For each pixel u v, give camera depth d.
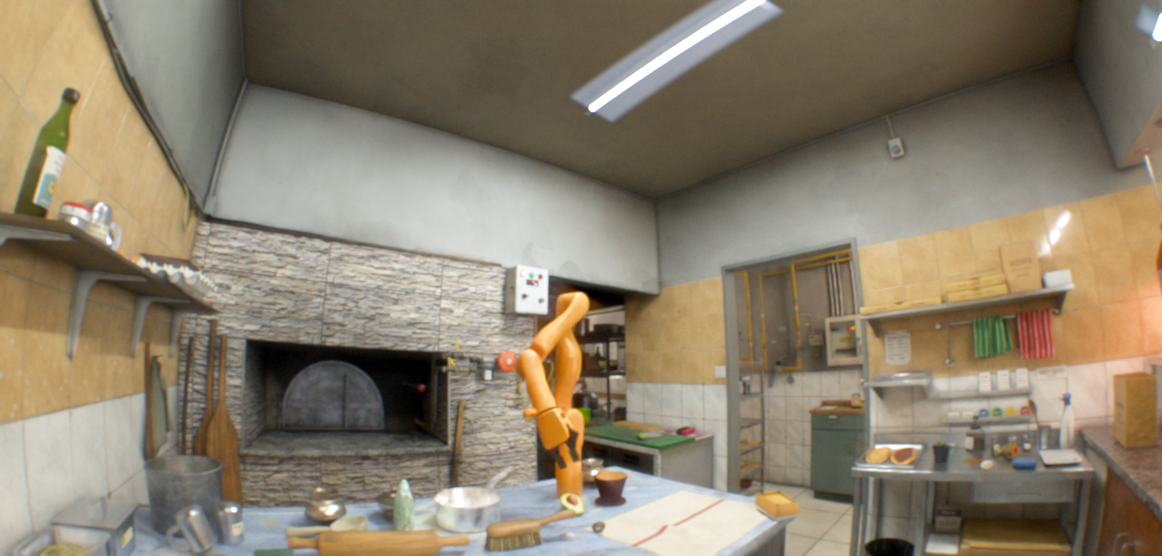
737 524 1.037
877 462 1.560
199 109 1.065
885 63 1.599
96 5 0.317
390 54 1.613
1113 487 0.648
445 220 2.284
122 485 0.625
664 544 0.945
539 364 1.264
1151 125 0.648
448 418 2.012
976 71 1.477
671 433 2.928
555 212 2.817
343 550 0.723
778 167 2.627
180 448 1.141
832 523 2.732
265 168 1.637
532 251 2.649
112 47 0.420
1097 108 1.026
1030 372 1.327
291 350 1.963
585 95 2.059
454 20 1.466
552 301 4.419
